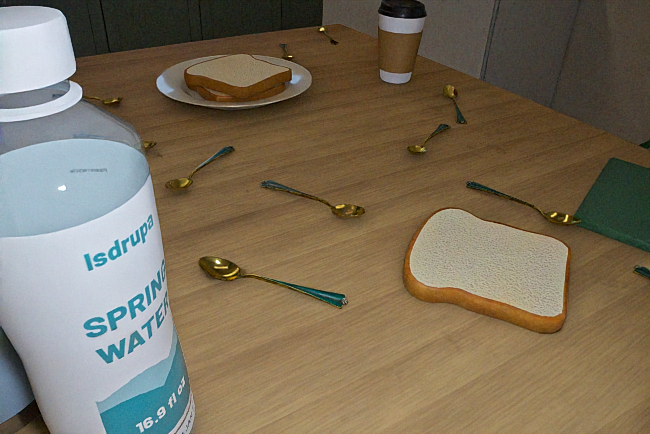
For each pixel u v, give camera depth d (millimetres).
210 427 258
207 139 538
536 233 392
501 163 517
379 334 316
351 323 323
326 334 315
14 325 161
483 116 621
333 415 267
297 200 443
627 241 404
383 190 463
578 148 556
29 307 154
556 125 608
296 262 372
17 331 163
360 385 283
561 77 1849
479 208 444
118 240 158
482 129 588
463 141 558
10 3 1943
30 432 249
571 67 1804
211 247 383
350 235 403
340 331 317
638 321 332
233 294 341
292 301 338
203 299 336
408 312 333
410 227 415
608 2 1624
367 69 758
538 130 593
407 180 480
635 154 550
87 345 169
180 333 310
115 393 187
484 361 301
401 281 359
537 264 360
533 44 1674
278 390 279
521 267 356
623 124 1701
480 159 523
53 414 192
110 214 152
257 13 2558
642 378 292
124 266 164
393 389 282
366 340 312
